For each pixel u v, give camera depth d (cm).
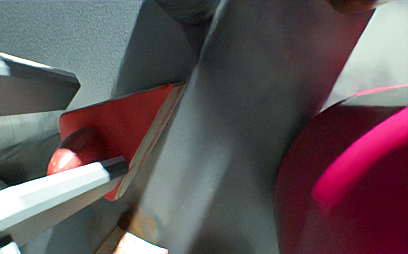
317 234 7.7
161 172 18.9
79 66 16.6
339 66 15.9
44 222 7.0
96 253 15.4
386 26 15.1
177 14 11.7
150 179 19.1
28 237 7.1
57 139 18.4
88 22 15.7
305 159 12.0
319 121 13.8
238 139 17.8
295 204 10.8
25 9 15.7
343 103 13.5
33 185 6.1
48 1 15.4
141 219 20.4
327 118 13.1
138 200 19.8
